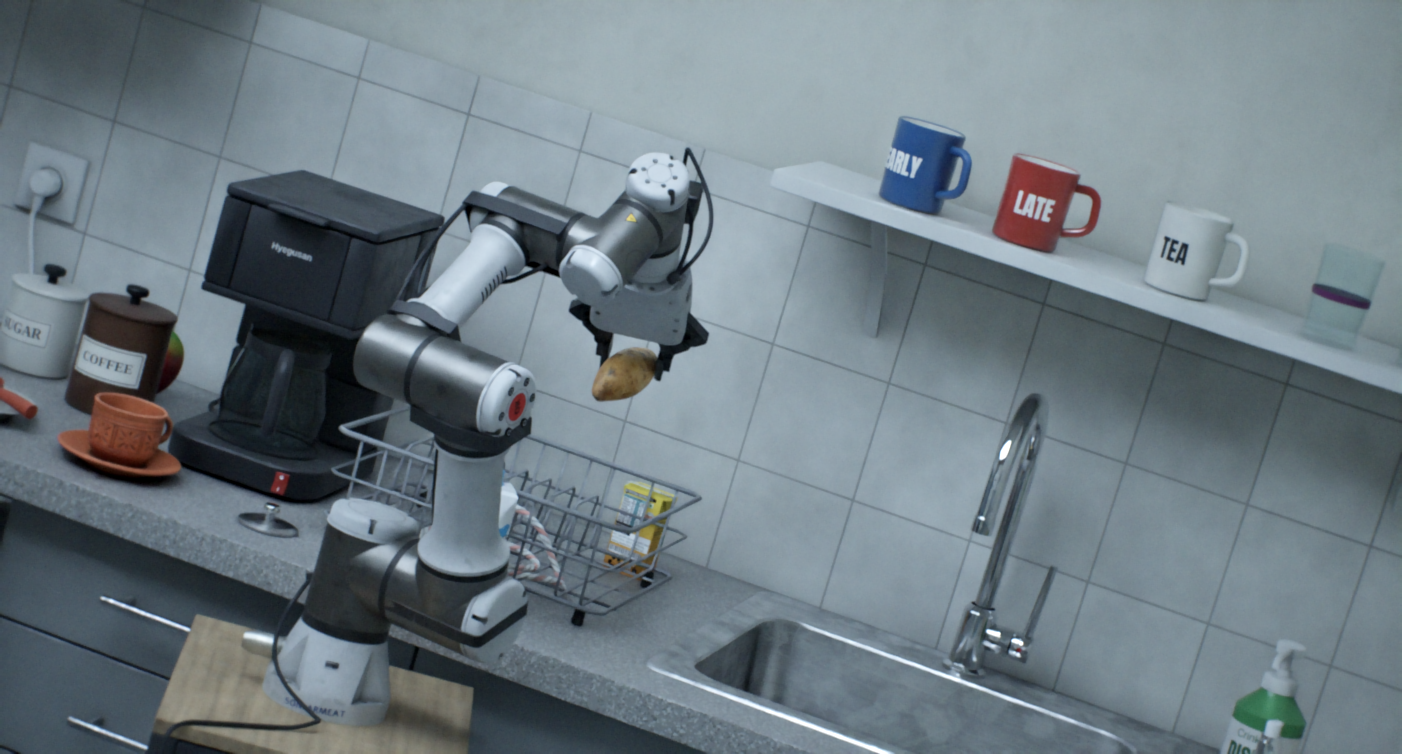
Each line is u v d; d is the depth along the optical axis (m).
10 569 4.026
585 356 4.424
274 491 4.114
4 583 4.030
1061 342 4.262
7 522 4.021
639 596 4.180
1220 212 4.204
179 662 3.643
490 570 3.516
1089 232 4.091
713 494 4.398
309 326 4.274
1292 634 4.225
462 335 4.464
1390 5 4.127
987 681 4.253
